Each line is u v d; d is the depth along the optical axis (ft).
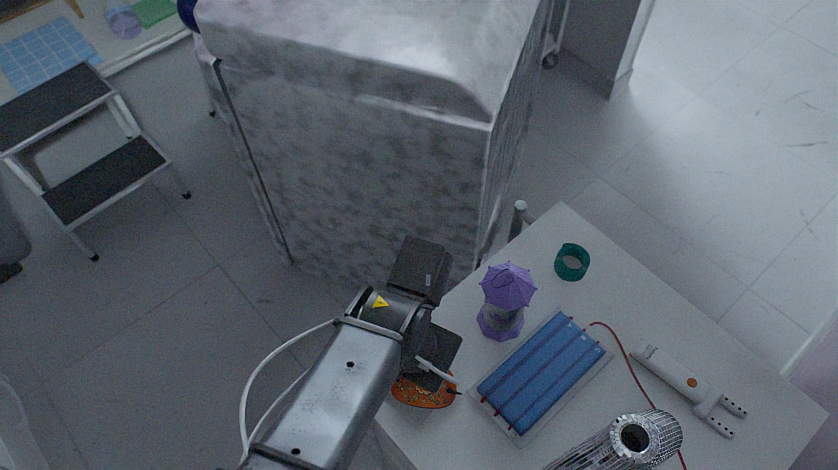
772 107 7.582
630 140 7.322
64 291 6.314
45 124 5.911
